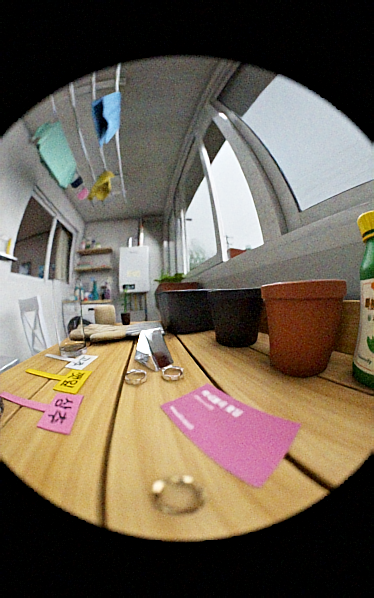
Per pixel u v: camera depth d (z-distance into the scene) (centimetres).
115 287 209.4
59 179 45.1
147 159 94.7
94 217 184.5
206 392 10.1
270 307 12.2
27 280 76.7
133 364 16.0
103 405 7.7
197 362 17.3
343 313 9.7
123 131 51.7
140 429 6.0
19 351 53.9
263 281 29.4
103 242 202.9
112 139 57.2
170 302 30.4
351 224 7.6
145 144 73.7
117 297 210.2
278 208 24.1
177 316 30.3
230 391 9.9
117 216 199.8
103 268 189.2
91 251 186.5
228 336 20.5
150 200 172.3
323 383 6.5
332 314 7.1
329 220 11.9
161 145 77.9
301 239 18.8
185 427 6.3
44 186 61.9
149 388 11.0
